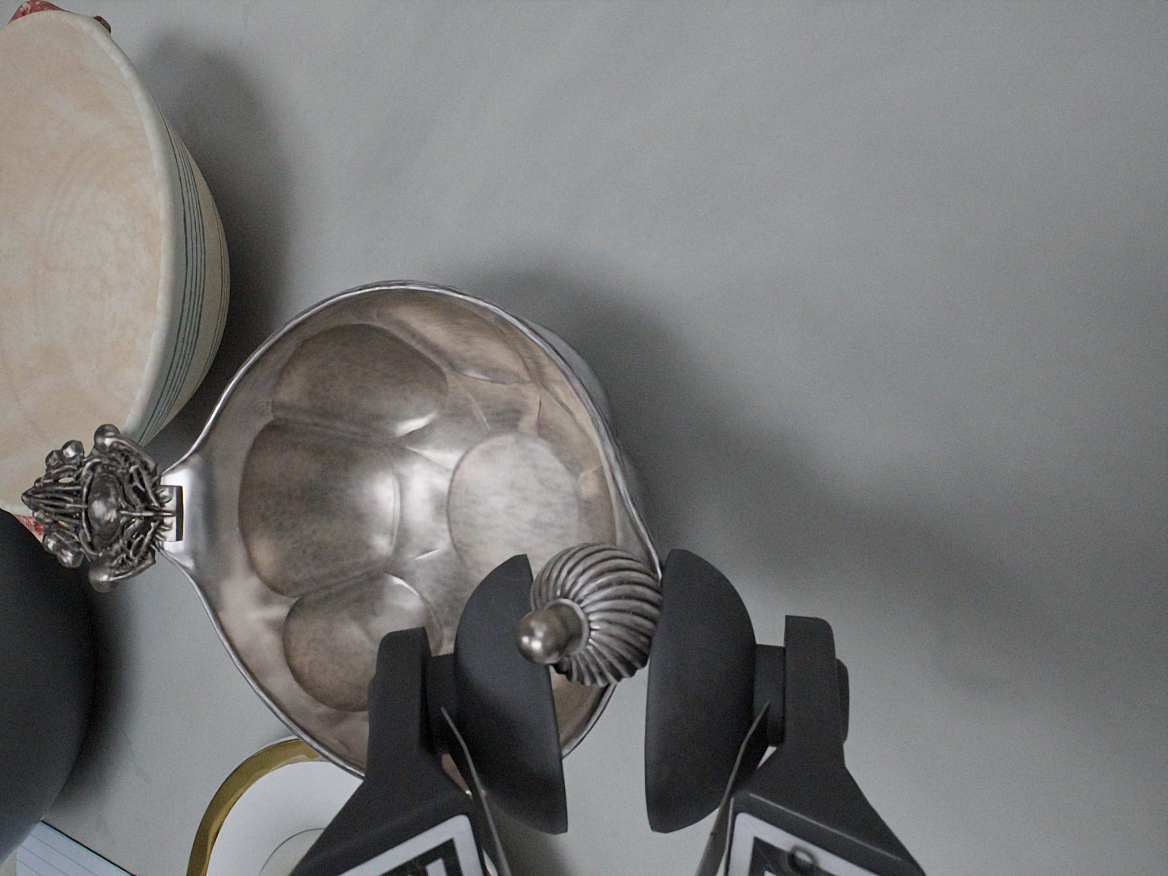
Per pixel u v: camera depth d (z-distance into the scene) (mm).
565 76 197
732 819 83
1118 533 141
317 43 241
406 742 91
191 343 216
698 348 181
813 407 168
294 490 200
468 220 213
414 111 222
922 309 156
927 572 157
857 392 163
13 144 260
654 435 187
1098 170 141
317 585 197
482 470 201
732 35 175
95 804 313
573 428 184
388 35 226
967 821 154
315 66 242
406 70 223
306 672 186
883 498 161
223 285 234
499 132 207
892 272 159
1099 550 142
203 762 277
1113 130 140
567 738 133
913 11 156
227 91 263
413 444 206
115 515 182
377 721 94
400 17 224
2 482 246
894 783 161
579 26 195
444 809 82
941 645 156
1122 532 141
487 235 210
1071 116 143
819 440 167
